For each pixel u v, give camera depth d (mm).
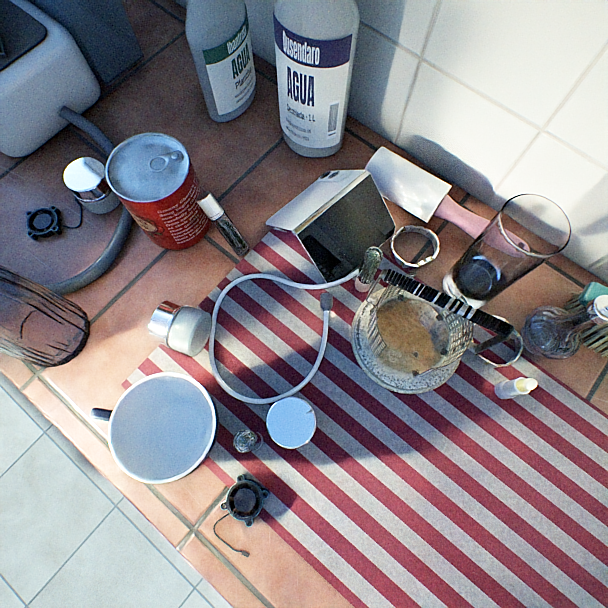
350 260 498
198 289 502
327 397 458
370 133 577
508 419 452
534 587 401
